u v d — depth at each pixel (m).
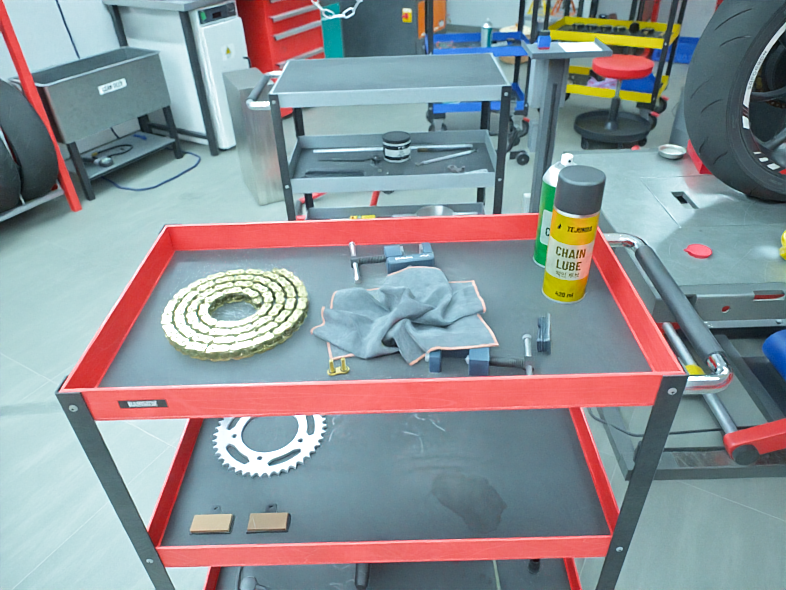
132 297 0.896
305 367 0.798
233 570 1.254
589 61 5.197
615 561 0.923
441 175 1.991
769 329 2.074
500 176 1.991
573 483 1.030
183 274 0.998
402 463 1.077
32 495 1.663
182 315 0.870
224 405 0.721
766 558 1.443
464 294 0.874
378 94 1.833
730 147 1.352
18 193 2.788
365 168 2.171
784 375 1.837
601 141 3.672
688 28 5.236
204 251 1.058
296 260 1.023
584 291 0.899
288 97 1.836
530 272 0.969
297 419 1.166
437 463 1.074
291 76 1.980
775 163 1.390
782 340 1.877
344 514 0.995
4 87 2.690
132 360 0.822
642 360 0.788
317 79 1.941
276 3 3.786
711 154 1.395
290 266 1.008
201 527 0.974
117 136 3.633
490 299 0.911
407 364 0.796
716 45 1.272
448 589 1.205
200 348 0.807
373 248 1.048
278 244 1.061
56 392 0.704
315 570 1.248
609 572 0.941
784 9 1.189
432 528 0.968
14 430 1.866
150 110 3.382
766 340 1.924
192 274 0.997
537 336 0.797
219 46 3.414
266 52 3.875
